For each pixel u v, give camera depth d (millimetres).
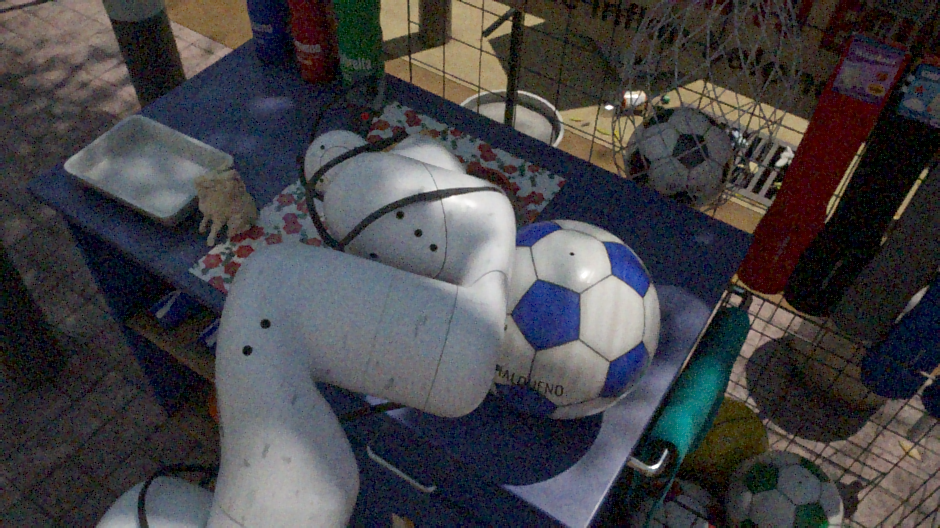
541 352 766
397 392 483
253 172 1187
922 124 1194
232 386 437
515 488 868
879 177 1289
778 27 1332
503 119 2111
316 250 493
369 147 733
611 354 769
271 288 457
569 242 794
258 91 1317
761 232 1500
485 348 477
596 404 803
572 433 915
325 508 448
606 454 899
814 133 1304
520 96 2154
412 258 562
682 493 1468
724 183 1264
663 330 1017
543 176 1199
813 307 1541
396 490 1088
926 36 1201
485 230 546
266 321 442
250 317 444
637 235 1128
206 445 1635
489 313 489
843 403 1839
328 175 805
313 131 874
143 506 485
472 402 486
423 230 551
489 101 2164
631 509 1490
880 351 1495
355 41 1208
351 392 943
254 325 441
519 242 813
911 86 1166
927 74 1142
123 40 1676
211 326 1369
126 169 1177
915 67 1147
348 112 1288
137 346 1477
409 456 1012
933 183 1243
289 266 471
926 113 1179
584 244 794
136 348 1477
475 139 1250
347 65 1247
